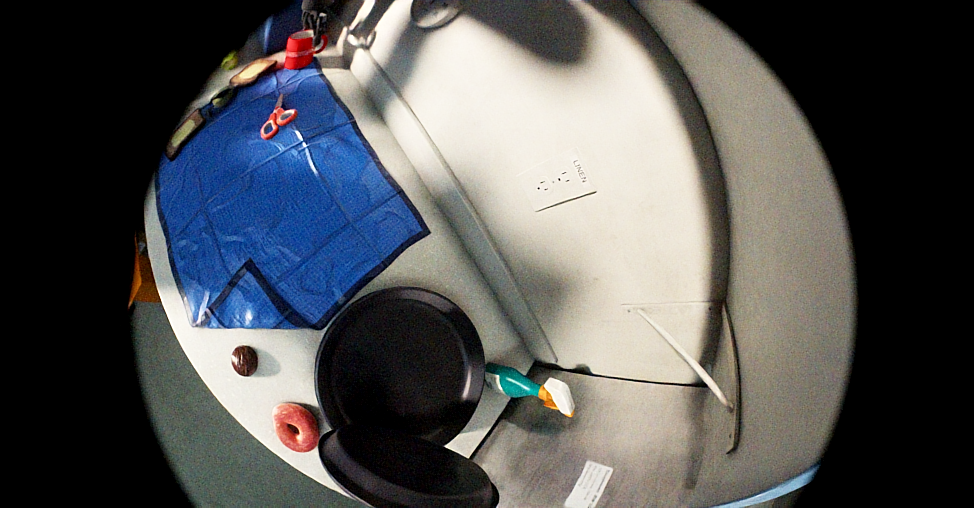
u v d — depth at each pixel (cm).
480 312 50.9
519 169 30.0
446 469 21.3
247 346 17.6
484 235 42.2
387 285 36.0
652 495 20.7
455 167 36.1
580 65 13.6
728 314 18.8
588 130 20.1
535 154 26.7
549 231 35.1
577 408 47.0
